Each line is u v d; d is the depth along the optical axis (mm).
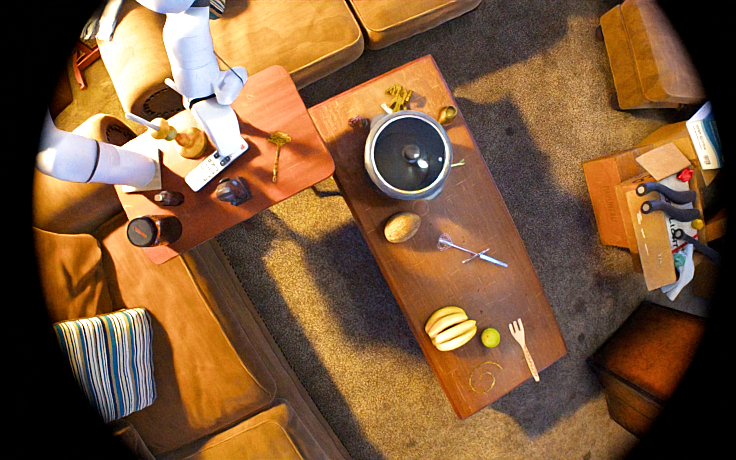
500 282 1160
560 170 1612
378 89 1103
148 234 652
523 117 1581
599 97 1640
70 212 808
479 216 1149
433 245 1129
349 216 1481
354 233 1482
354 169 1094
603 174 1492
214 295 1038
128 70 781
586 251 1630
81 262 832
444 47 1532
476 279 1149
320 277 1463
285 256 1445
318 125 1079
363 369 1491
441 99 1130
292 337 1448
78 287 805
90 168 536
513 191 1582
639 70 1363
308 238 1456
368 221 1100
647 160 1209
